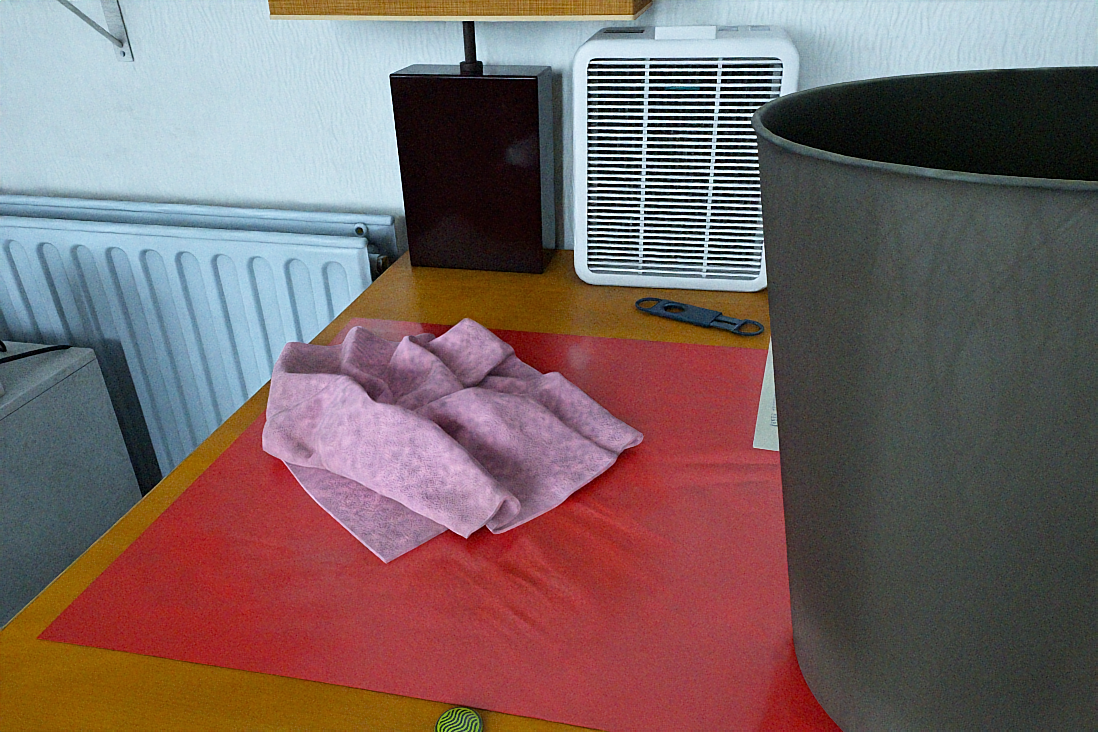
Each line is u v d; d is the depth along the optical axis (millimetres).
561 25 967
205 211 1100
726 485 605
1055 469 283
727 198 874
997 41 882
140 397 1167
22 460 979
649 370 764
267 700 448
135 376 1150
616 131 895
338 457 606
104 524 1118
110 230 1043
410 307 907
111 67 1119
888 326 286
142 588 526
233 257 1021
